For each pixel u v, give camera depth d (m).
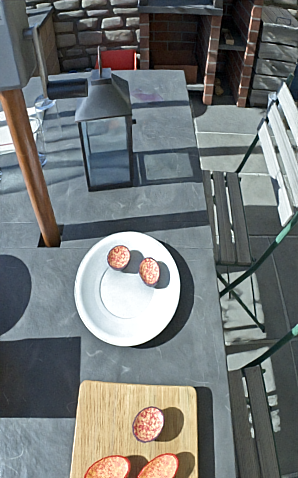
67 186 0.740
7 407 0.461
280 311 1.359
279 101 0.902
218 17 1.841
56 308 0.563
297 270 1.478
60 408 0.464
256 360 0.778
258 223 1.653
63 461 0.419
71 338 0.531
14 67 0.372
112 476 0.380
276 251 1.547
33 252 0.635
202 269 0.604
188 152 0.800
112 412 0.443
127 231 0.660
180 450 0.410
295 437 1.050
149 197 0.713
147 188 0.729
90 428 0.430
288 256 1.527
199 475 0.405
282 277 1.459
